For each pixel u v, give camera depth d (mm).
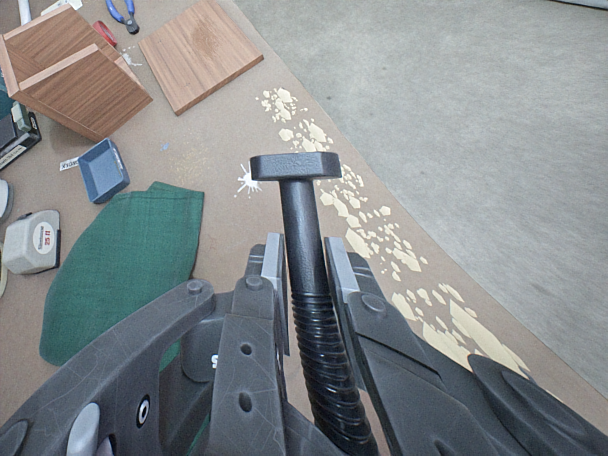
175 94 544
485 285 981
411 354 82
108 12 750
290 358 347
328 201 396
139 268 429
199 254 424
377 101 1286
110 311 407
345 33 1482
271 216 414
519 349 318
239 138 481
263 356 71
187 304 95
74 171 565
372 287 107
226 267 405
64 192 551
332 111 1333
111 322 395
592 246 988
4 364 457
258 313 90
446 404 69
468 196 1059
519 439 80
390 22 1426
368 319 88
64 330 408
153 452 83
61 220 526
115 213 478
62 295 437
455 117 1166
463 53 1260
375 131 1236
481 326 323
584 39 1192
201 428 343
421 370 79
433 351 90
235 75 528
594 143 1068
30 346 452
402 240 356
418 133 1180
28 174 601
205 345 95
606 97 1112
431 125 1178
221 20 586
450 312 329
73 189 547
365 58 1390
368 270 115
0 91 639
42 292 480
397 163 1158
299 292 124
